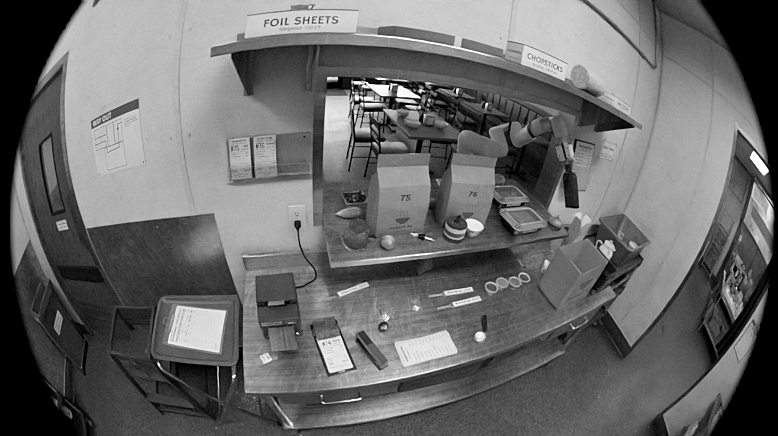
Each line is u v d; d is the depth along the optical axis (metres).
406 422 1.460
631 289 1.832
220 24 0.606
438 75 0.943
